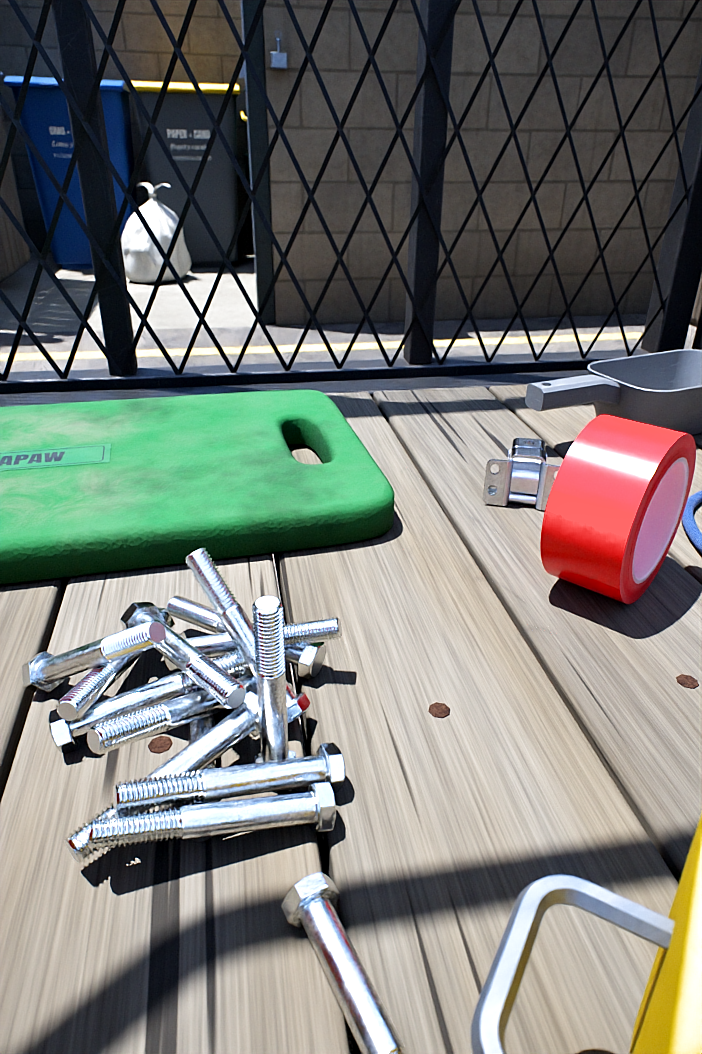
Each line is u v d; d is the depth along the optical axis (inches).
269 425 25.85
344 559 20.24
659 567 19.41
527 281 137.59
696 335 37.27
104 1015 9.87
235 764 13.67
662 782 13.46
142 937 10.78
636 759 13.94
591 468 16.81
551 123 125.67
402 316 136.36
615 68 123.66
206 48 189.18
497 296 137.86
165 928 10.90
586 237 135.83
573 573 17.76
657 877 11.77
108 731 12.13
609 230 136.03
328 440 24.83
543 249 135.39
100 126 29.11
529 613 18.09
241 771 12.23
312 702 15.17
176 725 13.18
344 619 17.75
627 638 17.26
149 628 13.26
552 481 22.44
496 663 16.37
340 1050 9.53
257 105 117.19
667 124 129.27
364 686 15.62
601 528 16.54
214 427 25.59
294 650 15.63
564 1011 9.98
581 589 19.08
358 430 29.02
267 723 12.56
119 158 170.14
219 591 14.26
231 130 171.77
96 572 19.20
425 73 30.12
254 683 14.64
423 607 18.25
